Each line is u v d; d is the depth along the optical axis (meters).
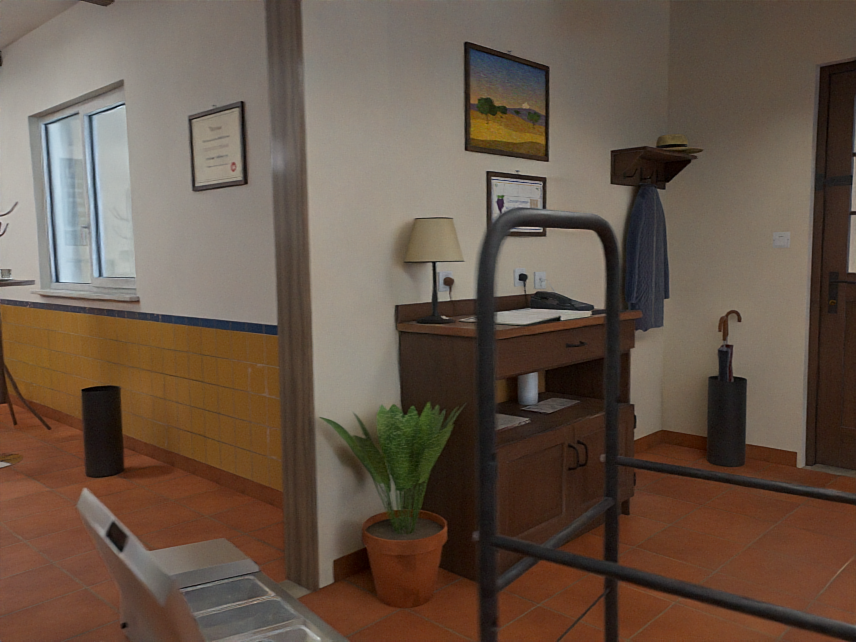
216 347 3.776
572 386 3.457
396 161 2.796
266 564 2.847
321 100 2.524
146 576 1.533
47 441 4.855
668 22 4.321
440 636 2.293
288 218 2.532
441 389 2.704
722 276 4.222
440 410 2.716
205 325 3.833
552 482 2.813
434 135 2.940
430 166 2.933
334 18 2.547
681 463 4.112
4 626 2.428
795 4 3.861
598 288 3.924
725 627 2.335
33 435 5.030
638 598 2.528
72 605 2.556
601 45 3.808
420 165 2.892
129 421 4.581
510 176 3.288
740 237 4.136
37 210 5.442
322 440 2.606
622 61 3.970
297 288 2.527
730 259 4.184
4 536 3.208
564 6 3.547
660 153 3.950
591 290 3.874
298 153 2.462
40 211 5.457
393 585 2.455
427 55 2.887
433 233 2.685
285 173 2.523
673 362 4.469
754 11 4.001
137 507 3.531
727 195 4.169
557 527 2.853
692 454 4.291
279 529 3.207
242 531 3.193
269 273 3.394
